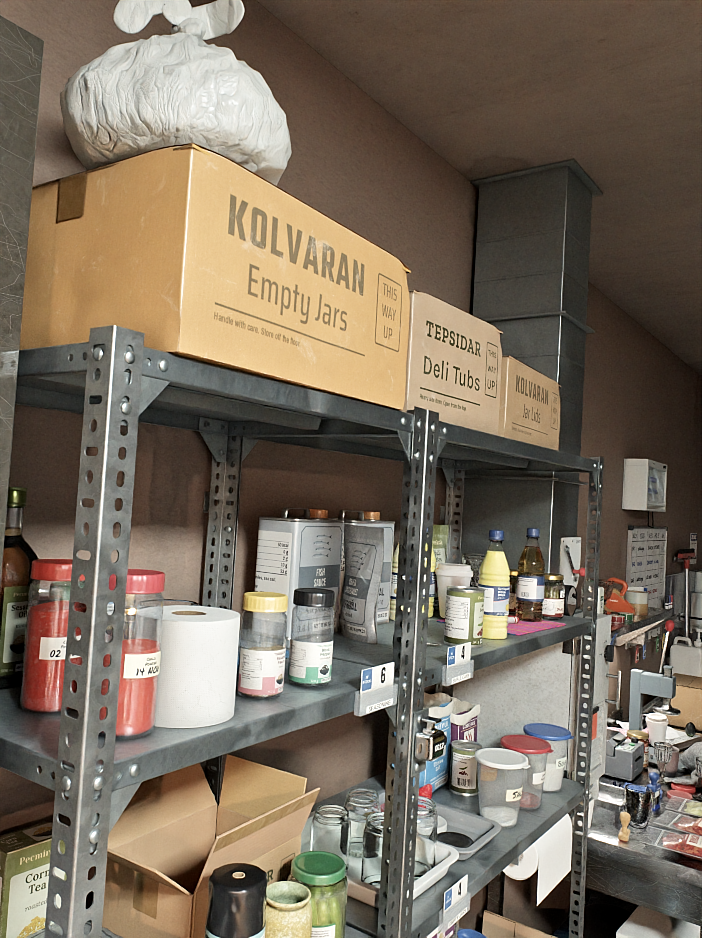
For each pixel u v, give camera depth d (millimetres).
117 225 850
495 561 1591
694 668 4395
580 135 2020
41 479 1178
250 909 947
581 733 2083
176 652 864
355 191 1845
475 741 2035
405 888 1204
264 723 924
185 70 818
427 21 1582
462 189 2300
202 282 810
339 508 1819
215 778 1429
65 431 1210
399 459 1993
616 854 2251
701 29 1556
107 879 1124
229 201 841
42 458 1178
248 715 928
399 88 1843
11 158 769
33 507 1168
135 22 920
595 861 2303
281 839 1183
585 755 2128
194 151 800
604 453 3503
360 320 1059
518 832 1637
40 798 1188
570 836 1900
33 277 934
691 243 2755
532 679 2095
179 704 862
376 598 1451
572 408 2258
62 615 885
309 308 963
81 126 840
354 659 1295
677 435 4700
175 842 1253
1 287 763
